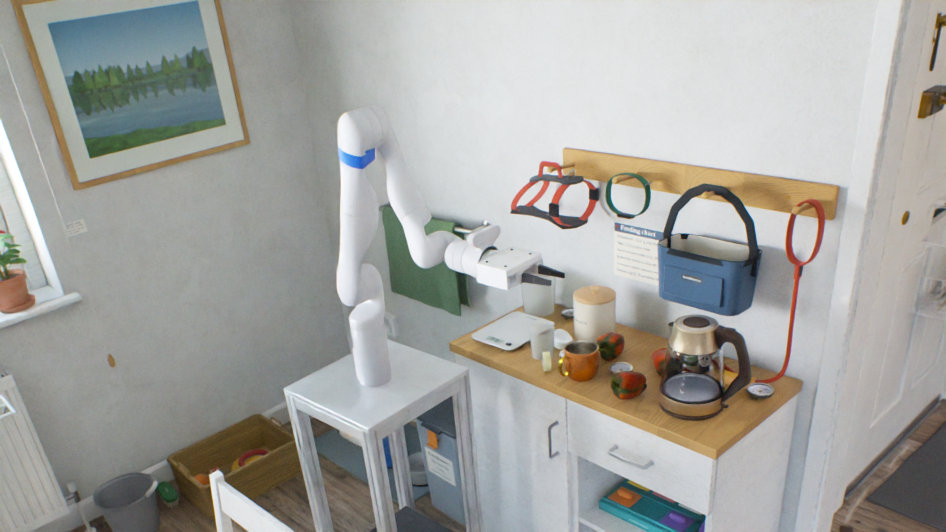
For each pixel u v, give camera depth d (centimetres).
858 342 200.8
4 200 280.8
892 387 287.6
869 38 166.9
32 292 294.9
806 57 177.7
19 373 287.3
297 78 322.9
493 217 273.7
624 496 239.5
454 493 290.7
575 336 241.9
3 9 249.2
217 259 324.8
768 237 201.8
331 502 316.7
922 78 211.6
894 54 163.6
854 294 191.2
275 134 324.3
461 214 285.4
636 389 206.3
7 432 277.7
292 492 325.1
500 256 171.0
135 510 299.6
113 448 320.8
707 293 203.5
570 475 234.4
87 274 292.2
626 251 236.8
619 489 241.1
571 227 231.1
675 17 196.5
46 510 296.5
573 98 228.9
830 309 195.6
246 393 354.8
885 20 162.1
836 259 191.1
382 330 215.6
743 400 203.5
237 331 341.7
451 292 292.2
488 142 261.0
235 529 308.2
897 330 271.0
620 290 244.9
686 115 204.9
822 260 193.8
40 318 286.1
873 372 266.1
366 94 297.7
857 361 204.8
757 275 203.3
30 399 292.8
